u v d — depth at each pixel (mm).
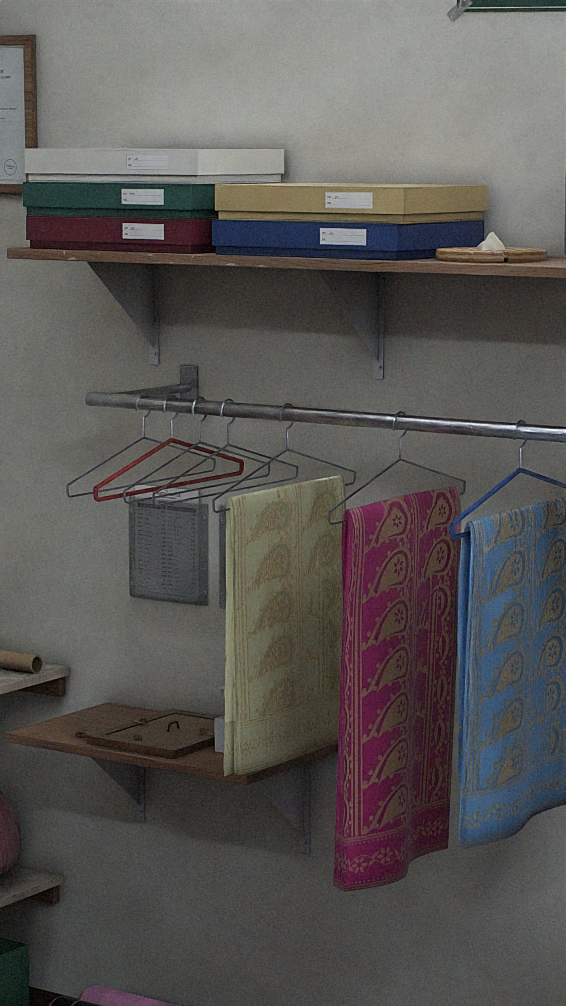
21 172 4658
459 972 4322
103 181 4200
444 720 4110
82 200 4225
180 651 4588
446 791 4134
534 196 4057
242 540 3967
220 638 4531
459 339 4170
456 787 4280
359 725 3880
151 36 4458
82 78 4558
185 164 4098
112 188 4185
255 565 4002
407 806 3989
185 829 4631
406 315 4223
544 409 4094
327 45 4249
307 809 4462
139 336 4554
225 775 4002
